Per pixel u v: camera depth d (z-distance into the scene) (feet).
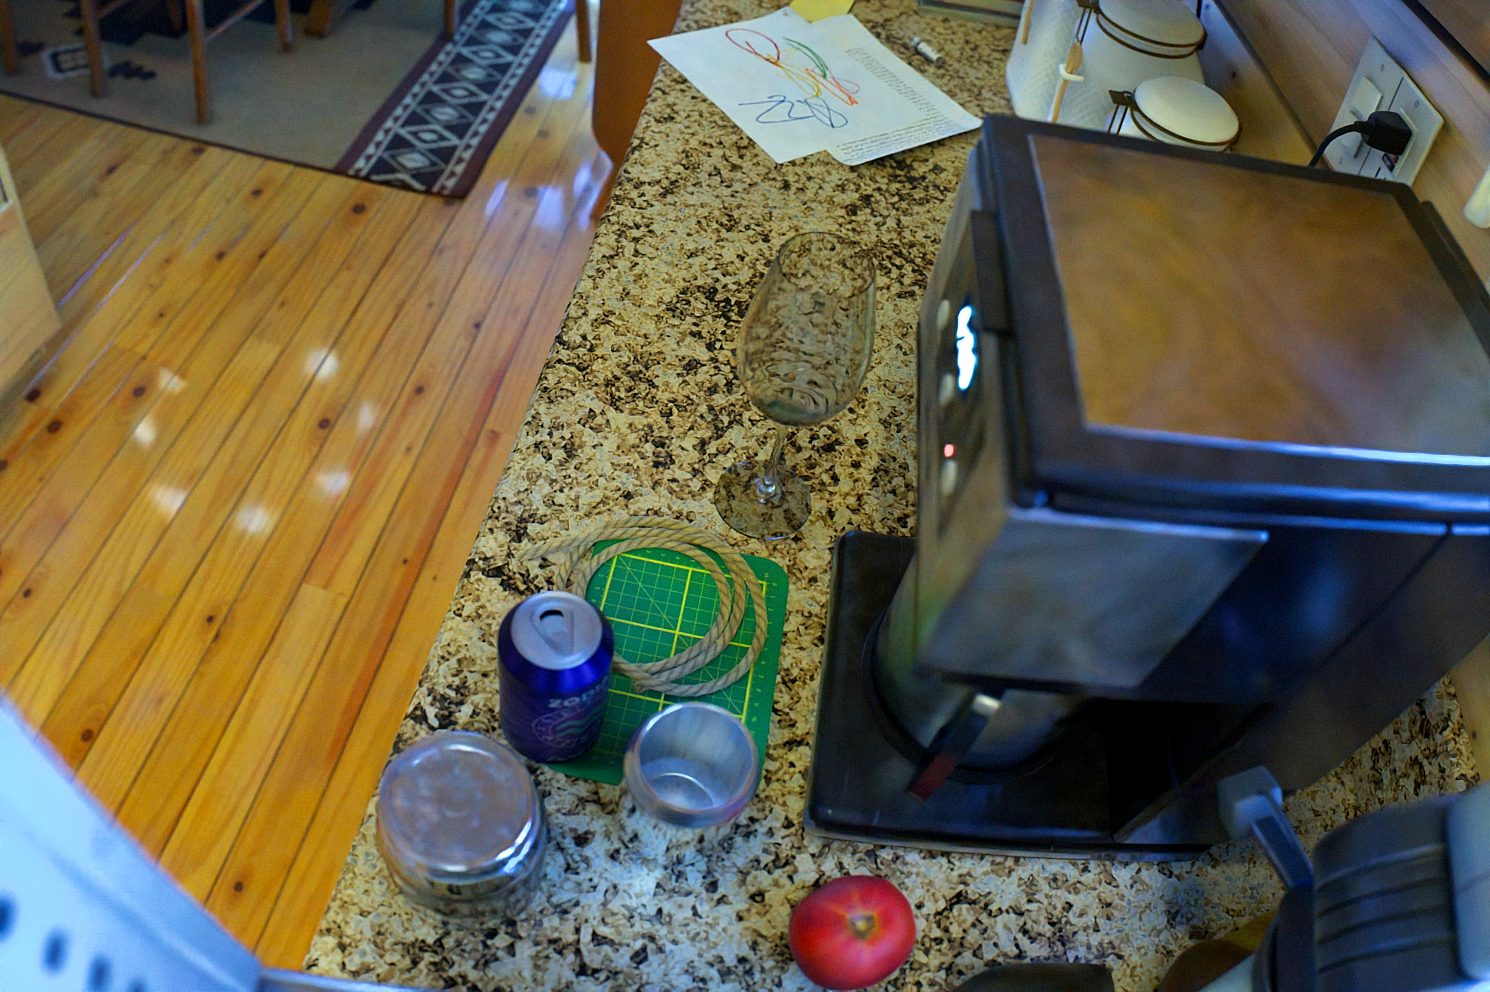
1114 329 1.041
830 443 2.340
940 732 1.415
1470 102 1.837
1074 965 1.139
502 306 6.865
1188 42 2.895
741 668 1.774
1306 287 1.101
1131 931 1.252
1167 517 0.876
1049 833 1.358
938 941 1.287
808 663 1.814
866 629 1.755
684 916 1.349
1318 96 2.550
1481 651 1.302
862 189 3.274
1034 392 0.967
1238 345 1.014
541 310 6.860
